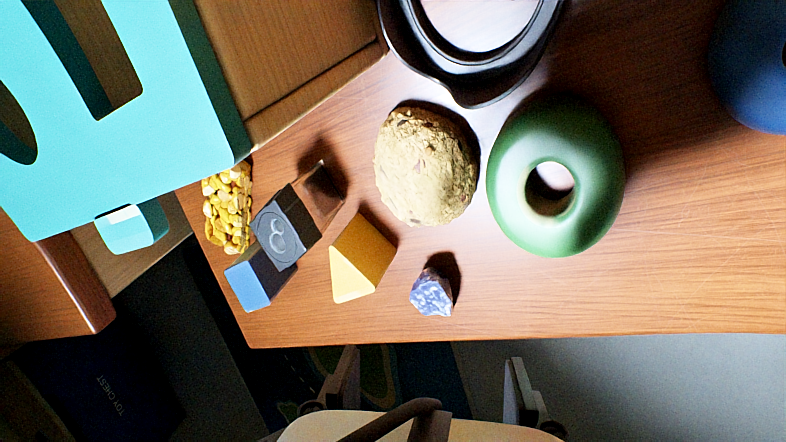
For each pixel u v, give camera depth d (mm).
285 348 1865
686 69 212
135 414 2340
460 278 320
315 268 384
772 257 231
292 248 294
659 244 250
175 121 164
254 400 2158
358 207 335
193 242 1834
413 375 1588
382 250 326
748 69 185
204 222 424
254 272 354
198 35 151
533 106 234
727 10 190
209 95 152
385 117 293
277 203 284
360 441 105
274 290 367
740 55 184
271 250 304
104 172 197
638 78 222
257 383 2080
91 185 206
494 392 1455
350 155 318
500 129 263
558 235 248
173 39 148
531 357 1331
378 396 1726
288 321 432
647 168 237
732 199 227
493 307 318
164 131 169
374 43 257
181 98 157
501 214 258
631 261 261
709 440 1190
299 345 442
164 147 173
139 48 156
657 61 216
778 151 212
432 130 261
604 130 221
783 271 232
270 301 362
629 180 243
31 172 223
